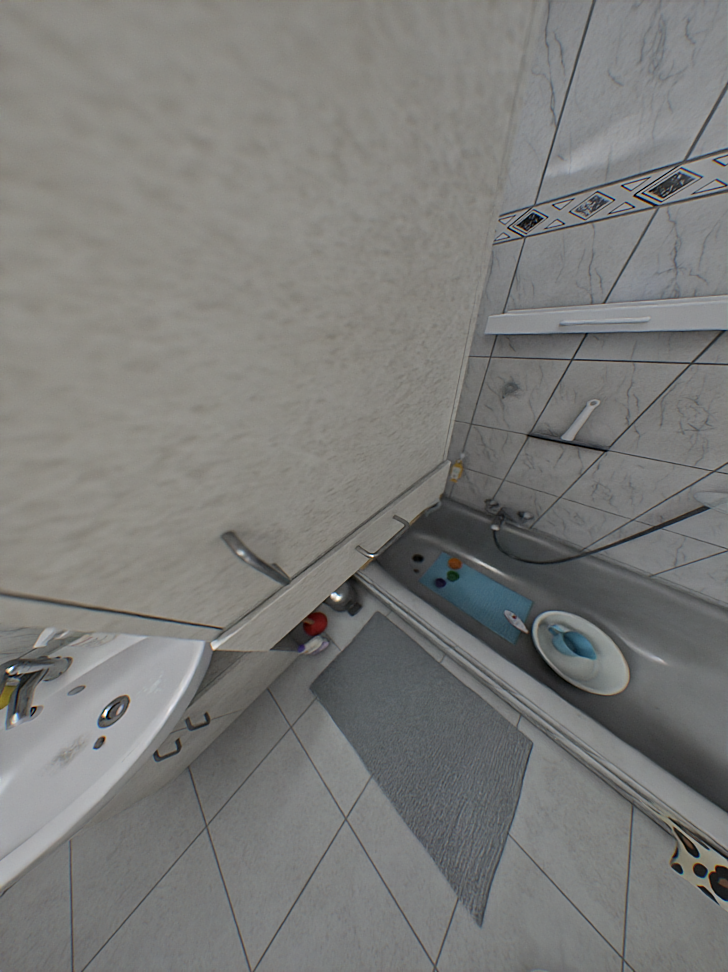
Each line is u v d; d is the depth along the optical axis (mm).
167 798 816
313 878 680
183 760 792
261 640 295
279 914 642
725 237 372
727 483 565
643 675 887
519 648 994
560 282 513
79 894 686
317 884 673
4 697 514
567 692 866
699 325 374
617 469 693
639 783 510
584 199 426
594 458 711
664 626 880
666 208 386
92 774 499
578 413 658
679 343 469
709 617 769
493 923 614
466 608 1139
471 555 1363
